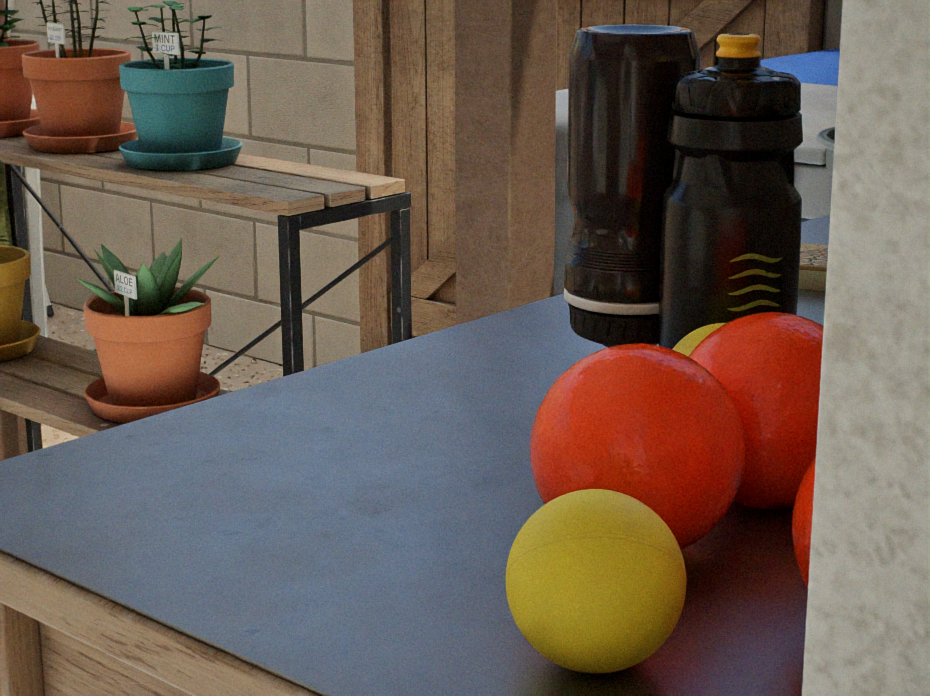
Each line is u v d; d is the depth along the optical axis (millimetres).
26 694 748
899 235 235
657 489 645
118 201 4374
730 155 828
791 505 729
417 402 900
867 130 235
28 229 2819
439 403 898
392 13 3534
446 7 3429
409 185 3608
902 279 237
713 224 835
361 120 3641
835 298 244
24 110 2545
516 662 600
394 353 993
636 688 580
